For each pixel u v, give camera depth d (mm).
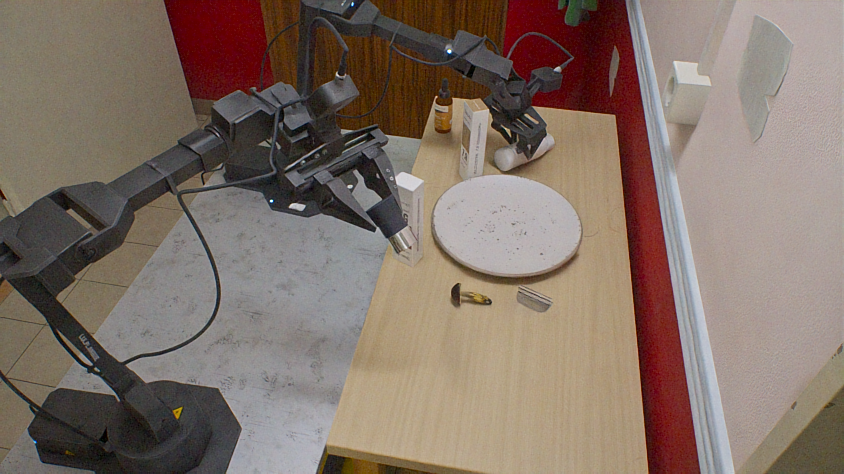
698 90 798
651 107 1084
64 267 581
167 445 820
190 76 2672
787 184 543
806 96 527
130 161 2353
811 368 462
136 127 2342
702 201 770
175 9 2459
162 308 1099
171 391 881
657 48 1135
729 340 626
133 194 642
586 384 867
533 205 1136
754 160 623
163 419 796
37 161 1939
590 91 2066
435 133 1324
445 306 970
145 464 815
